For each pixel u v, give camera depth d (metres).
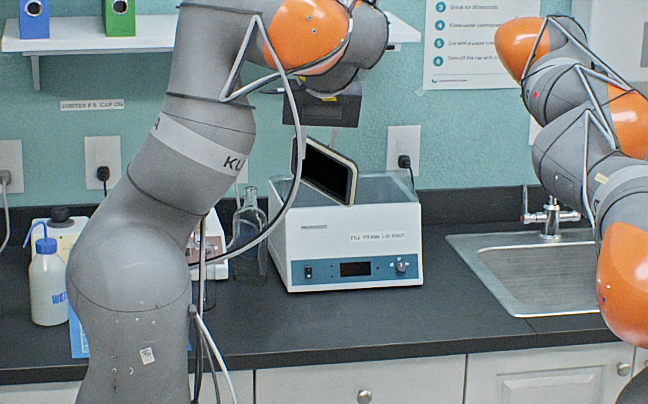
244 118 1.650
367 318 2.431
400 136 2.886
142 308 1.610
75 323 2.365
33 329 2.340
